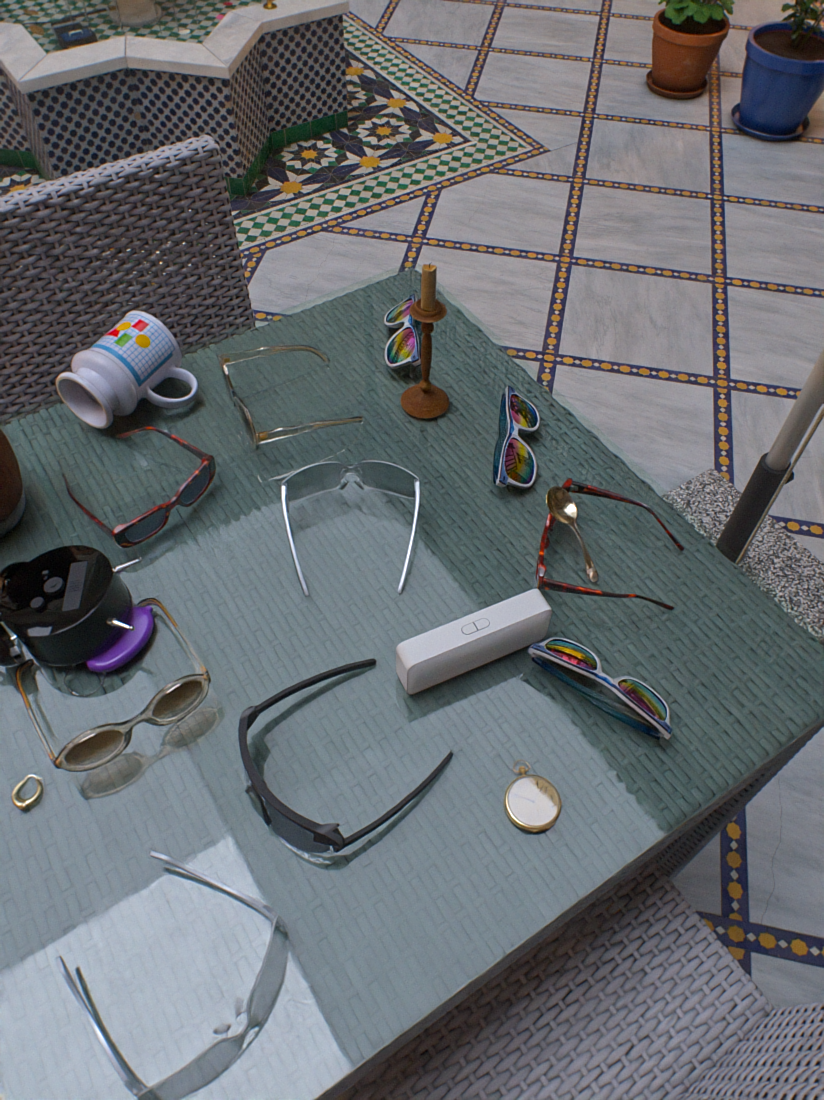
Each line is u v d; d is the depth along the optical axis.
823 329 2.281
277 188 2.673
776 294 2.372
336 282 2.381
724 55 3.295
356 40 3.335
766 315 2.314
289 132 2.806
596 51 3.302
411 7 3.535
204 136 1.133
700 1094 0.803
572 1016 0.886
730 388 2.134
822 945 1.344
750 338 2.254
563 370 2.167
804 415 1.321
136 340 0.947
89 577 0.772
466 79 3.144
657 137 2.899
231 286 1.277
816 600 1.685
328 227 2.545
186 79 2.380
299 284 2.373
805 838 1.447
